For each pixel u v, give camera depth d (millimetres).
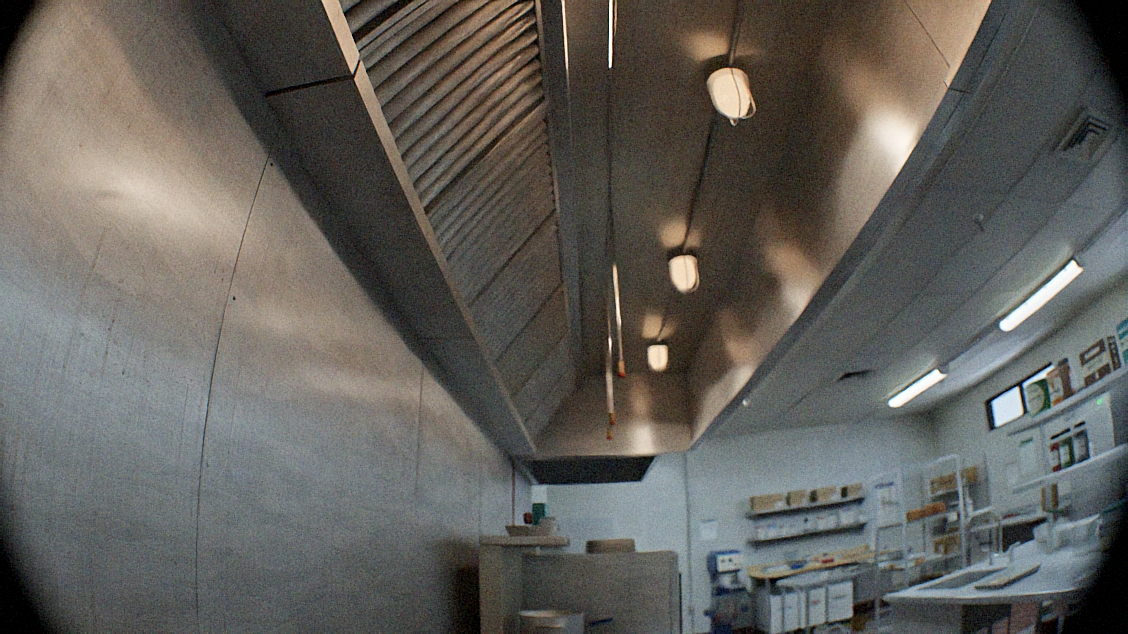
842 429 7001
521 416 3099
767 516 6611
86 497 380
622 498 6867
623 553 2496
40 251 342
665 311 2906
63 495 344
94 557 367
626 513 6781
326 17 665
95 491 397
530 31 1209
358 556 1111
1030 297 3252
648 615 2355
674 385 3837
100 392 433
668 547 6556
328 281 1086
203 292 654
